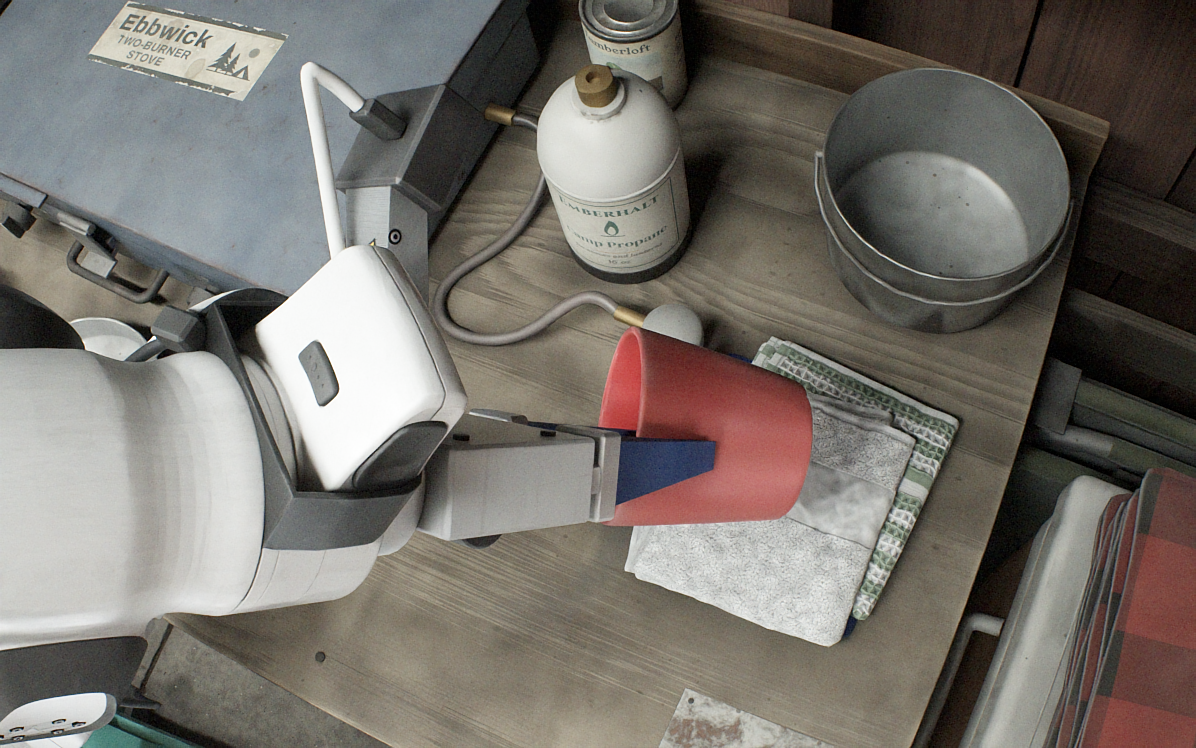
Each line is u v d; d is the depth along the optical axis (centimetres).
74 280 89.9
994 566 106.5
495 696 70.7
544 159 69.1
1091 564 68.4
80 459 25.7
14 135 81.6
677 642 70.2
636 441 43.4
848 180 80.2
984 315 72.2
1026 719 65.6
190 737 153.2
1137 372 123.0
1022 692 66.3
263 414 30.0
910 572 69.4
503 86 83.9
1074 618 67.4
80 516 25.5
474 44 76.5
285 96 77.2
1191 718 54.6
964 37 85.3
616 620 71.4
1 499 24.0
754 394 52.1
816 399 71.0
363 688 72.3
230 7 82.3
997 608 84.6
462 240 84.4
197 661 157.7
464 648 72.3
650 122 66.3
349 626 74.1
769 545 67.4
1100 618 60.6
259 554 30.0
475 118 36.7
